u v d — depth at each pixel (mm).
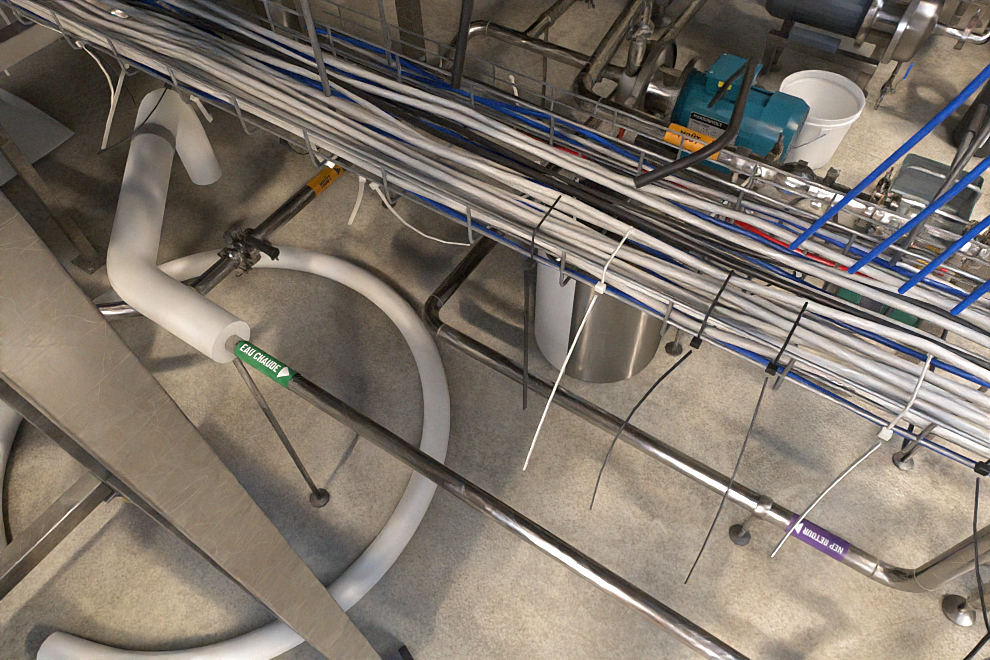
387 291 1743
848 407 528
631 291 602
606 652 1304
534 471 1516
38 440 1590
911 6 1847
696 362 1669
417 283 1832
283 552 645
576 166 677
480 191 653
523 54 2416
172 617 1359
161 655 1272
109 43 800
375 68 1014
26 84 2373
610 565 1396
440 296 1581
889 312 1606
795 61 2353
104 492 1369
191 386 1663
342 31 788
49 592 1393
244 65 790
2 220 289
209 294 1826
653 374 1652
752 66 829
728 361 1669
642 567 1392
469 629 1332
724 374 1648
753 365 1660
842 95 2006
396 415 1604
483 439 1563
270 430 1589
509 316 1762
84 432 377
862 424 1564
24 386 333
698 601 1353
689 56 2385
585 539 1427
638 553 1408
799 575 1377
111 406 385
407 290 1819
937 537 1415
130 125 2237
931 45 2383
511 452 1543
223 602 1373
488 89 721
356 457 1545
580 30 2492
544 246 618
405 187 681
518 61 2393
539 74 2348
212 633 1340
